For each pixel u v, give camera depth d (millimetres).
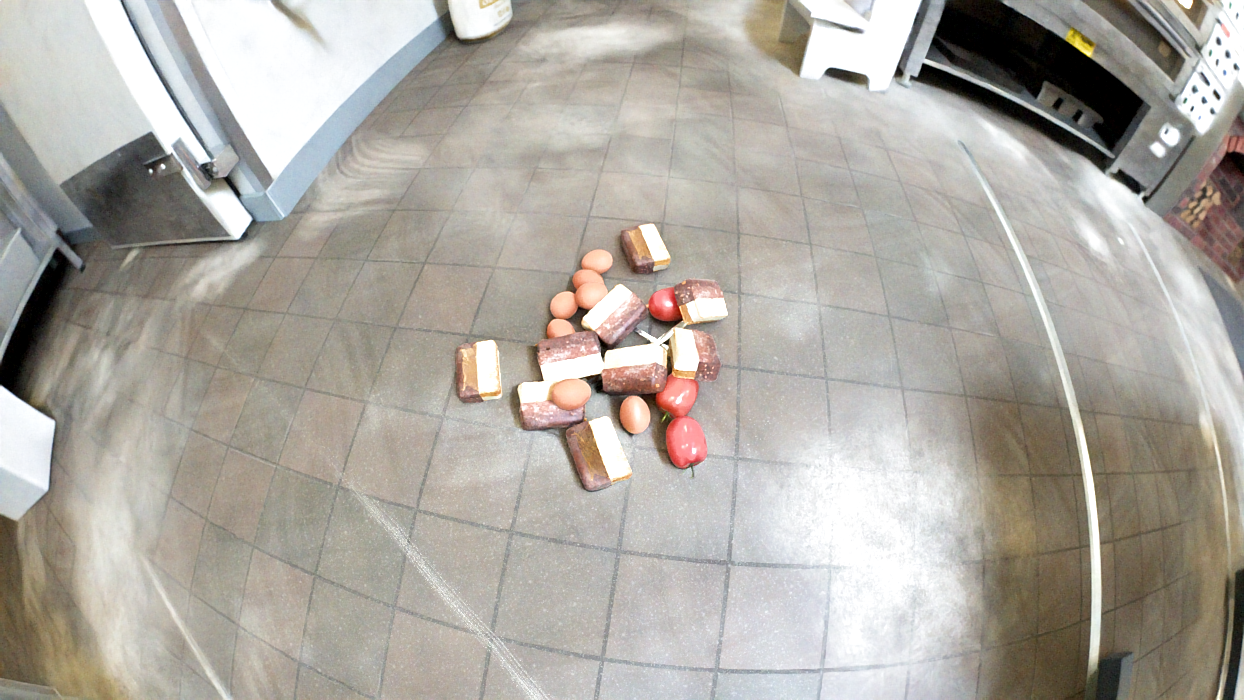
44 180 644
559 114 1057
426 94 1167
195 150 642
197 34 462
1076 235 907
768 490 597
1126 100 1151
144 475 572
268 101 743
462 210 879
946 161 1014
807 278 782
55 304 864
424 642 492
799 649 485
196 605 467
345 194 936
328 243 853
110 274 894
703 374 614
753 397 668
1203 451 517
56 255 973
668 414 620
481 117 1067
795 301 756
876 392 667
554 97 1105
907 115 1132
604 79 1156
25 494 414
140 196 687
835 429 639
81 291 875
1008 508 552
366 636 488
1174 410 598
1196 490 470
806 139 1011
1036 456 591
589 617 518
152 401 658
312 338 730
